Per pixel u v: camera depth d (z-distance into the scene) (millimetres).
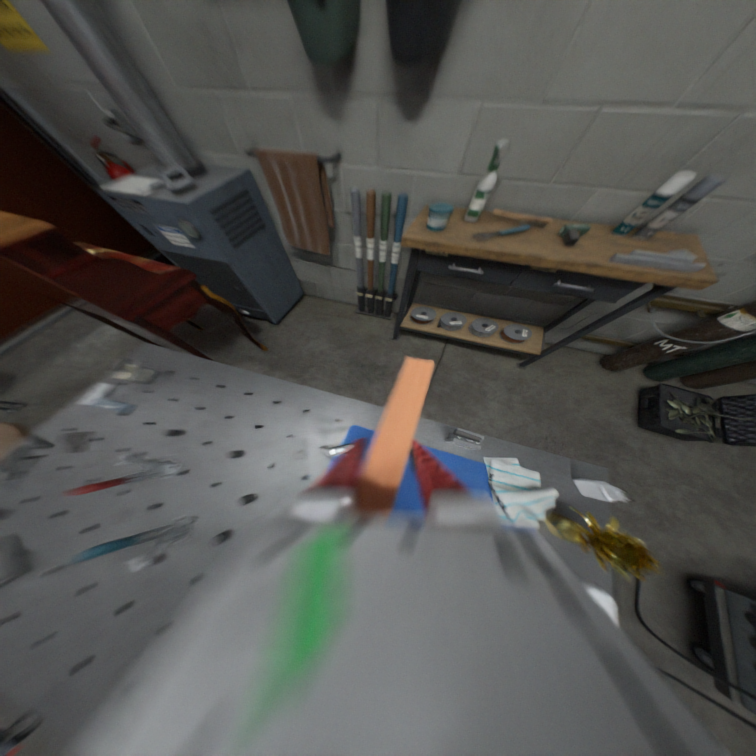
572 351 1636
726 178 705
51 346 1757
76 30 653
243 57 758
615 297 891
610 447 1288
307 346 1707
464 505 84
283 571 60
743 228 799
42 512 451
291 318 1862
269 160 963
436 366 1593
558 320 1359
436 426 526
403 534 70
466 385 1511
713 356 1213
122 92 768
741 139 632
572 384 1499
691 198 699
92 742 309
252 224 1200
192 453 505
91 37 667
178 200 901
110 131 1125
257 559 64
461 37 608
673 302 1094
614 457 1260
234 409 558
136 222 1093
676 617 936
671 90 593
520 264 876
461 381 1527
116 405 560
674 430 1211
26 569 406
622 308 931
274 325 1825
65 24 645
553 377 1529
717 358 1202
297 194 1061
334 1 553
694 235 841
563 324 1462
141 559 328
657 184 759
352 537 70
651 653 886
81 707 324
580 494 449
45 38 860
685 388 1468
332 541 69
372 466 144
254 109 880
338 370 1591
